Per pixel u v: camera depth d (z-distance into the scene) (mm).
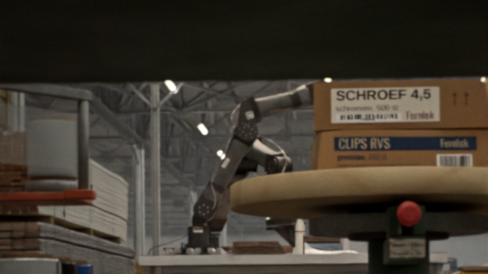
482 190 1943
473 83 2116
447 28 600
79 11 558
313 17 575
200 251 3472
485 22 588
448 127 2115
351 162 2110
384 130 2115
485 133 2121
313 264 2971
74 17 570
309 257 2961
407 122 2119
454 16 575
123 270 13778
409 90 2119
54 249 10357
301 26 593
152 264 2959
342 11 563
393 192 1924
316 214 2334
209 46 636
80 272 2348
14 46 631
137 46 634
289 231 3837
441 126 2116
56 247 10426
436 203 2109
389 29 601
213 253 3471
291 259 2960
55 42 623
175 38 616
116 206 13354
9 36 608
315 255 2961
